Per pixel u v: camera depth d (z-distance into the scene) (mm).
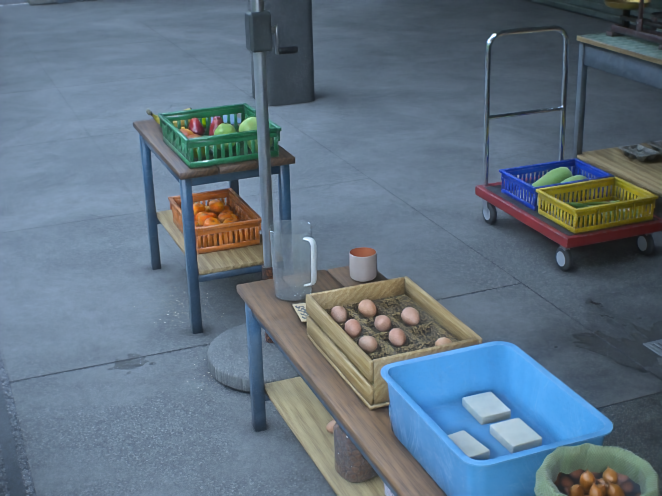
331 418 2941
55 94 7407
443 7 10603
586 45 4772
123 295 4112
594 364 3487
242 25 9885
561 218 4214
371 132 6245
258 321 2955
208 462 3000
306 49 6854
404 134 6187
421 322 2619
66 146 6135
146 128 4065
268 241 3372
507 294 4031
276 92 6877
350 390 2442
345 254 4454
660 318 3799
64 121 6684
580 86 4855
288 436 3120
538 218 4321
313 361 2580
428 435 2052
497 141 6003
